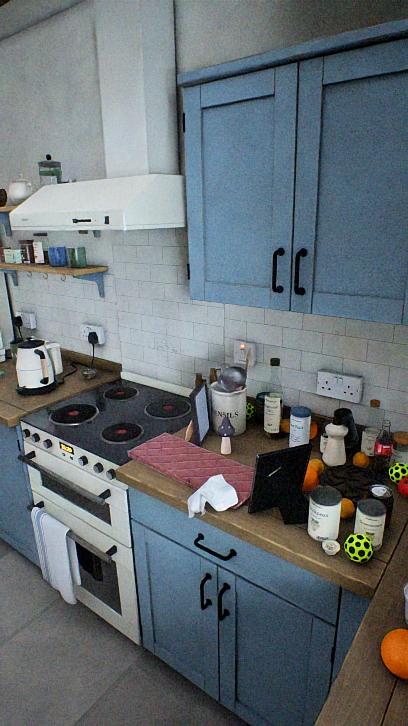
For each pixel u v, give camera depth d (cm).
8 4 174.0
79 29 179.2
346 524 110.8
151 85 148.4
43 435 168.1
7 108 221.1
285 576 110.6
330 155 103.5
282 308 121.1
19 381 197.8
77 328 232.8
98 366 228.9
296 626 114.3
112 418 174.3
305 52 98.4
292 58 100.9
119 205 126.0
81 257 200.3
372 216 101.6
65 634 183.2
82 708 154.4
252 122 112.8
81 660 172.0
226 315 172.3
